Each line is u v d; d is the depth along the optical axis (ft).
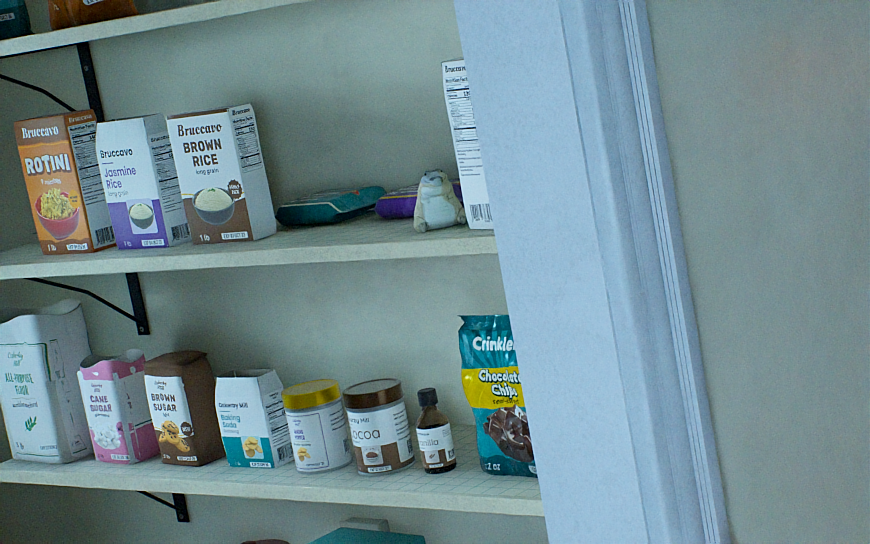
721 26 6.237
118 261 7.656
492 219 5.849
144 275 8.889
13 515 10.068
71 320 8.419
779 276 6.496
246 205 7.362
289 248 7.008
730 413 6.200
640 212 5.700
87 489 9.593
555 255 5.725
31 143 8.084
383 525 8.223
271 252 7.072
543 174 5.678
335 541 7.164
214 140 7.379
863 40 7.073
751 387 6.316
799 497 6.556
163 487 7.836
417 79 7.514
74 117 7.923
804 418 6.605
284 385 8.460
